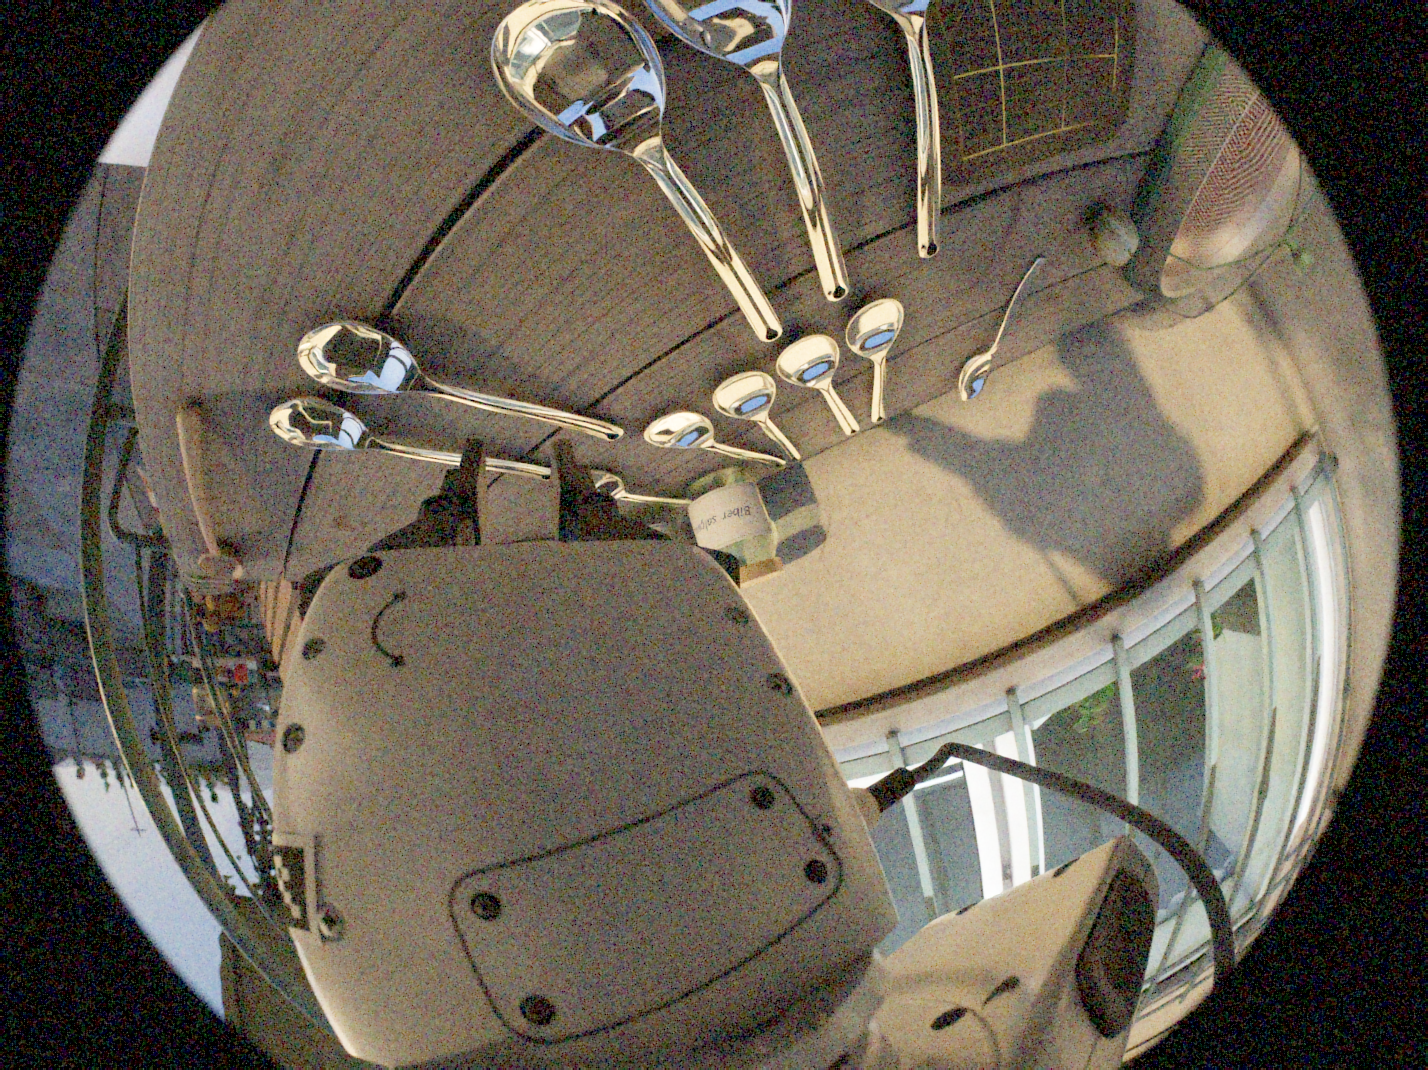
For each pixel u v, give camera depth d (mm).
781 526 503
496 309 154
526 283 148
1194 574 208
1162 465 266
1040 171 119
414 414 192
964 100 85
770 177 130
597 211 127
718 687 62
